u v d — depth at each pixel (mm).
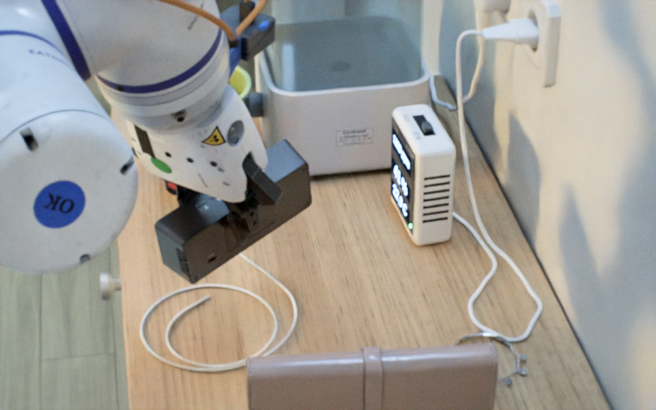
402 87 1308
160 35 849
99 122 689
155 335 1143
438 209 1230
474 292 1192
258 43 1015
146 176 1363
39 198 684
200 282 1208
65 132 674
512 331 1144
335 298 1187
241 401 1070
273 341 1136
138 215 1302
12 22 779
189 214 1073
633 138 963
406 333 1144
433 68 1606
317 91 1297
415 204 1226
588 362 1118
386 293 1192
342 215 1300
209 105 927
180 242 1056
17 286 2520
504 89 1301
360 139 1332
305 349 1126
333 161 1342
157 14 834
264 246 1256
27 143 675
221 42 910
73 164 685
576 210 1114
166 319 1162
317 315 1166
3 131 670
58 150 676
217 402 1069
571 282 1147
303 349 1126
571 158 1114
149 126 925
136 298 1188
